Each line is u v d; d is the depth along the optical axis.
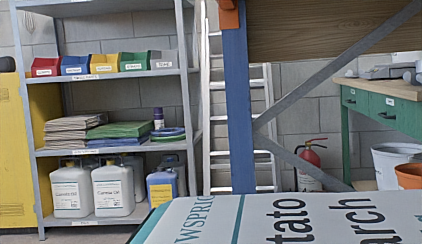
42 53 2.824
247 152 1.106
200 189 2.813
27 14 2.721
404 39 1.109
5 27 2.832
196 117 2.751
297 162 1.126
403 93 1.289
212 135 2.753
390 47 1.116
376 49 1.121
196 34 2.639
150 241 0.474
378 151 2.241
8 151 2.451
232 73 1.083
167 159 2.632
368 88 1.703
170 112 2.769
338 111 2.631
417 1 1.037
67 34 2.785
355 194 0.571
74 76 2.292
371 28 1.115
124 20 2.725
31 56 2.836
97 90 2.811
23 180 2.464
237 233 0.463
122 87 2.787
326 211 0.512
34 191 2.410
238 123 1.099
